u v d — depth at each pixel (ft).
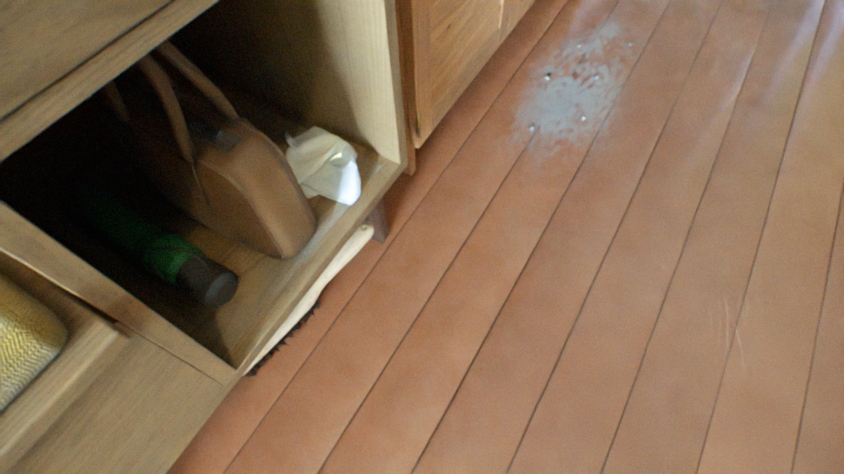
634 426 2.191
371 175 2.062
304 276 1.814
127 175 2.076
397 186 2.914
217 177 1.449
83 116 2.012
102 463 1.232
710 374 2.310
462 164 2.998
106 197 1.839
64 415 1.050
